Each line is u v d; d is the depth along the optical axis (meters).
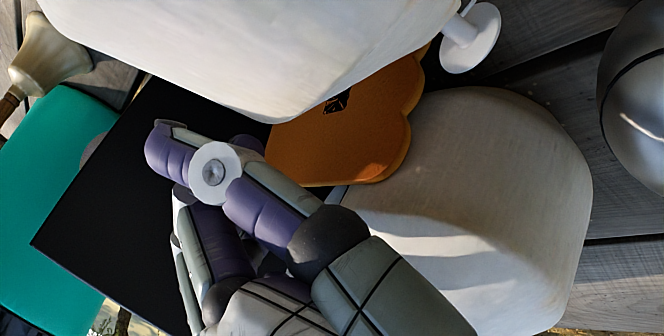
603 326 0.391
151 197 0.254
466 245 0.172
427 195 0.181
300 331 0.107
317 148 0.228
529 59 0.206
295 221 0.119
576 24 0.177
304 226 0.117
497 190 0.177
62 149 0.474
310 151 0.232
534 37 0.194
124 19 0.095
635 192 0.238
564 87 0.208
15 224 0.441
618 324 0.373
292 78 0.107
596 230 0.284
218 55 0.103
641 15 0.124
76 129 0.483
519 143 0.186
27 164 0.464
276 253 0.124
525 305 0.180
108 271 0.238
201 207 0.142
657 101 0.116
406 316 0.103
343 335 0.106
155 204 0.254
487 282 0.176
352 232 0.116
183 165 0.132
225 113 0.279
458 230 0.172
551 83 0.210
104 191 0.245
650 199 0.235
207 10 0.092
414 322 0.103
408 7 0.095
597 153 0.231
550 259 0.175
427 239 0.179
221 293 0.118
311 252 0.115
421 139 0.199
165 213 0.255
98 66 0.431
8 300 0.424
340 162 0.212
